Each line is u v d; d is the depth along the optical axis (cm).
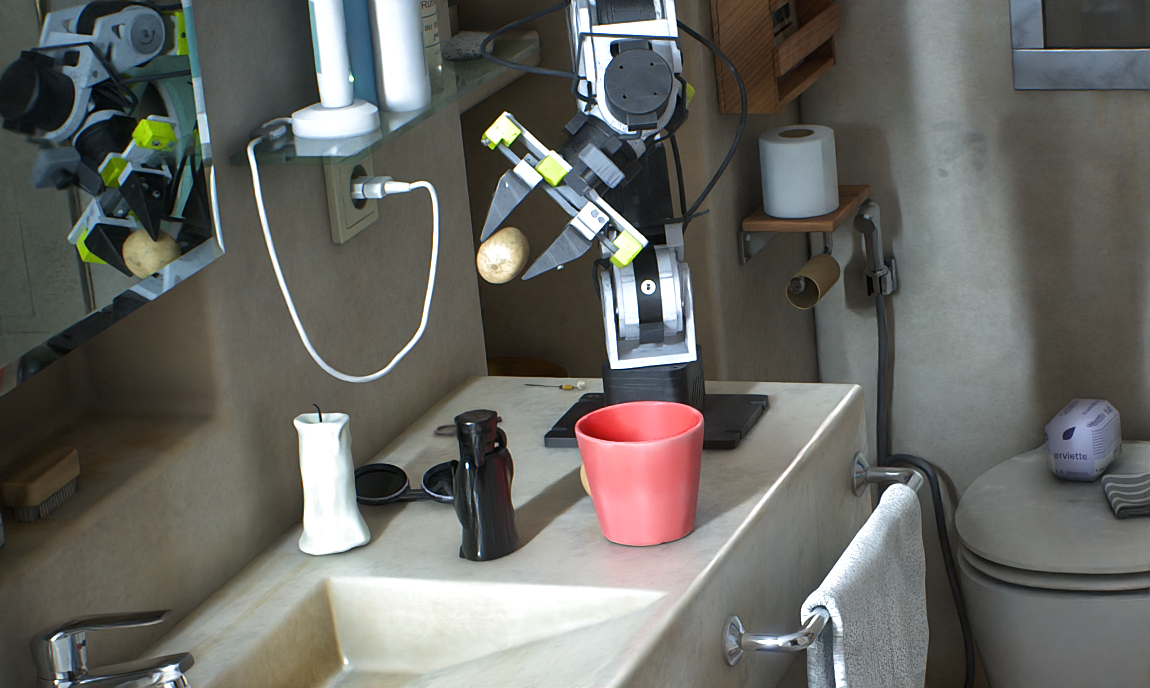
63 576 229.1
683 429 258.9
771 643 253.1
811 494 276.2
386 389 284.2
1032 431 414.0
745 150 385.7
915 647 285.4
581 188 259.7
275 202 260.8
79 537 231.5
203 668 237.5
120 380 256.3
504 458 253.9
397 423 286.9
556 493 269.2
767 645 253.2
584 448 253.5
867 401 419.1
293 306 256.3
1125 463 387.9
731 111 374.1
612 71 254.5
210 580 251.9
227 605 249.7
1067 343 408.1
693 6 365.7
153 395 255.9
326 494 257.1
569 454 278.7
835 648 259.5
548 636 249.2
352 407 277.2
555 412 290.3
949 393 415.3
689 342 278.8
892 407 418.4
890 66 401.1
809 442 277.3
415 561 256.0
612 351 278.1
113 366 256.0
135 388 256.1
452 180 297.2
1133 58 390.1
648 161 279.4
